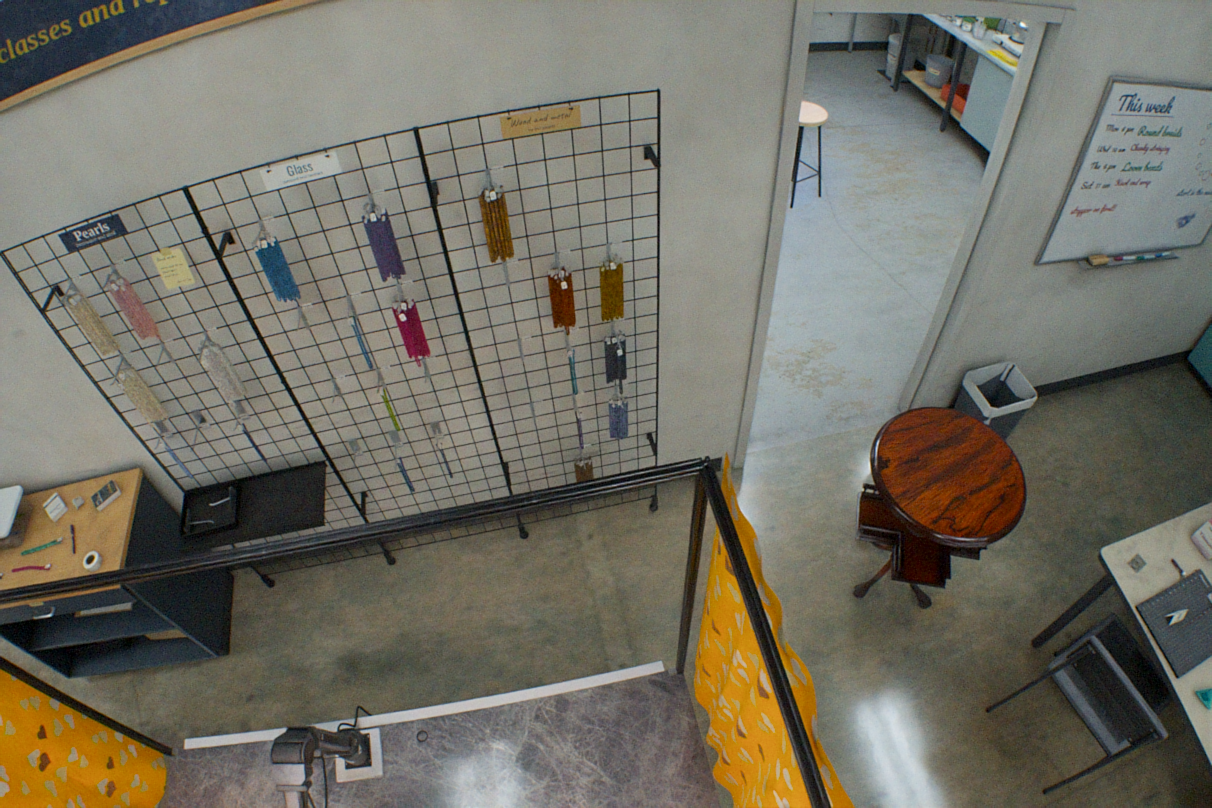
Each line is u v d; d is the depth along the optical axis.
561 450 2.636
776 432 3.350
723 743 1.582
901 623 2.710
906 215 4.486
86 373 1.767
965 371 3.082
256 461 2.271
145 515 2.270
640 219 2.044
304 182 1.553
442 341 2.080
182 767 1.655
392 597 2.868
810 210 4.516
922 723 2.444
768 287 2.368
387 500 2.825
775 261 2.280
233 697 2.575
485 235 1.781
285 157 1.602
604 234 2.058
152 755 1.617
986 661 2.575
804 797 0.912
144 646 2.594
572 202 1.942
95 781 1.347
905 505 2.180
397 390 2.355
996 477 2.229
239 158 1.563
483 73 1.576
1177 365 3.570
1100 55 1.823
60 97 1.266
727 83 1.741
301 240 1.805
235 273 1.821
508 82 1.611
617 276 1.998
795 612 2.771
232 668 2.656
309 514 2.232
